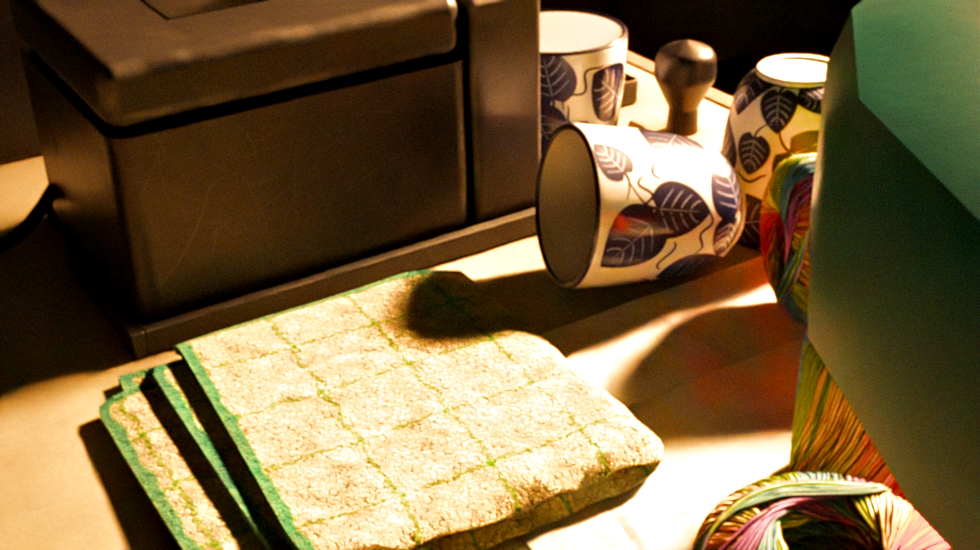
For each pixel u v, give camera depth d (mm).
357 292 573
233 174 553
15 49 719
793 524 352
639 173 557
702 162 575
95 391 536
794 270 532
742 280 603
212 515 451
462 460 462
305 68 551
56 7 575
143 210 537
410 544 426
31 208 691
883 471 418
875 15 126
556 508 454
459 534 440
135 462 482
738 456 486
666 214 560
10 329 581
